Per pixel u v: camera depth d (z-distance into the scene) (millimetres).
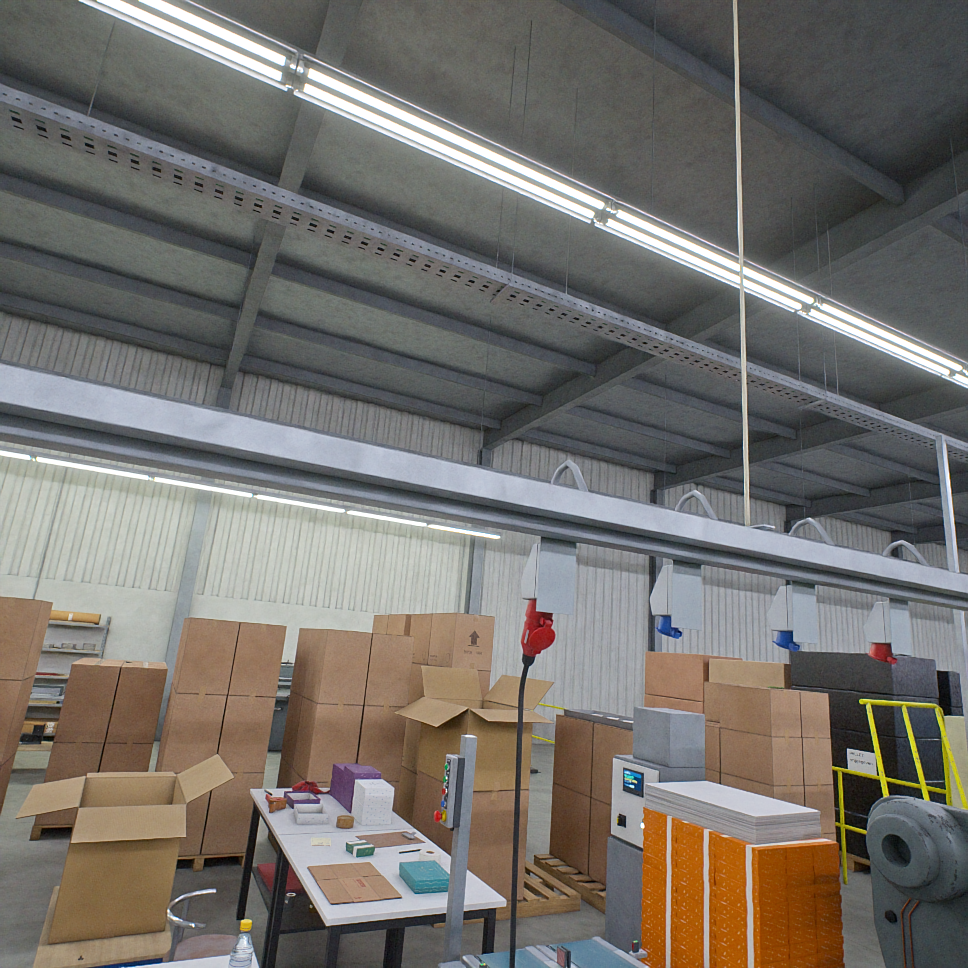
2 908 4080
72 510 10638
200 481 10101
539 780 9749
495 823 4655
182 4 2325
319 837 3486
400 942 3583
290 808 4022
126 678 5873
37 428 1017
